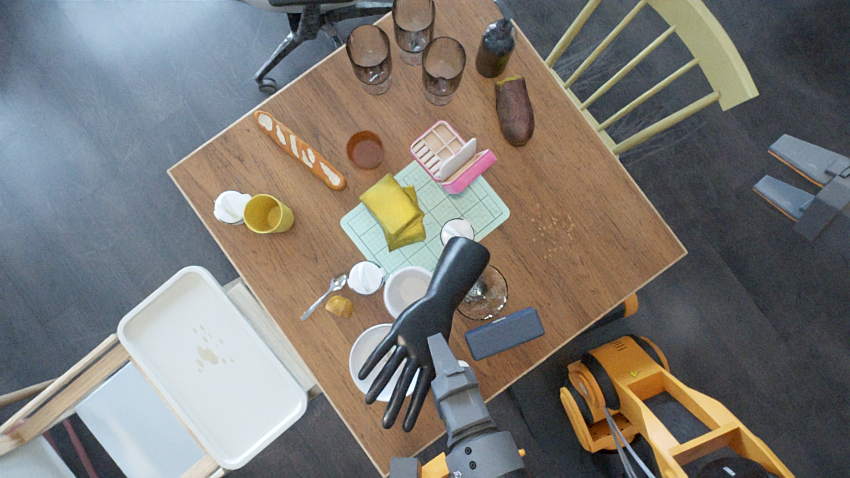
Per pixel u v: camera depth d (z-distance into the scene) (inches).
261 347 33.85
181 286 34.54
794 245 63.38
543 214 34.37
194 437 34.58
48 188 63.83
